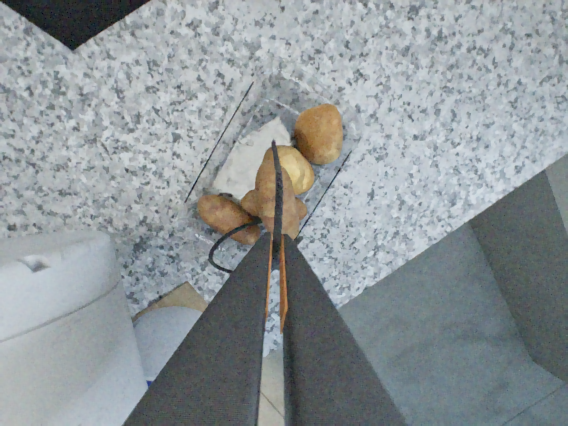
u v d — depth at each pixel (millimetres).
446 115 327
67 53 268
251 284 92
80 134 285
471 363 1516
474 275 1389
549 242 950
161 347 267
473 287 1404
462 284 1392
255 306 80
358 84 307
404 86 313
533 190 884
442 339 1455
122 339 142
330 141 247
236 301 81
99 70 275
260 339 68
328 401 53
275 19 283
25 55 264
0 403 82
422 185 343
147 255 322
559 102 340
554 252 956
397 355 1443
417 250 362
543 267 1048
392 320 1390
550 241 943
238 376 56
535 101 336
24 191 291
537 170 357
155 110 289
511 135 342
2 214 293
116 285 146
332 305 87
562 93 338
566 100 340
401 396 1509
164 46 277
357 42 297
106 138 289
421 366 1479
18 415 86
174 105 290
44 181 291
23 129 278
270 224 212
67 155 288
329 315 81
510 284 1316
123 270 322
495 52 317
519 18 311
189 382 53
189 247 325
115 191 302
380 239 352
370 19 293
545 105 338
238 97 295
